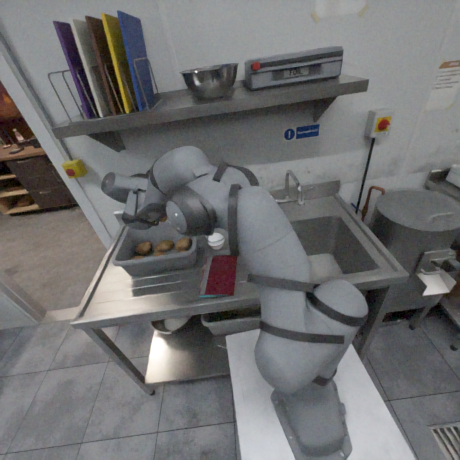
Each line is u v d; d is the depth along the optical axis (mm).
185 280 1087
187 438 1343
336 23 989
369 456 547
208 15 943
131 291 1078
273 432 601
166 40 978
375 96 1173
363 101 1183
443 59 1097
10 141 5553
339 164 1384
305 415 543
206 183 451
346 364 701
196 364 1457
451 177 1396
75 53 813
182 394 1517
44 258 2815
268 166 1357
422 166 1434
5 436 1462
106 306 1029
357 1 950
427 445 1201
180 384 1564
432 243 1122
